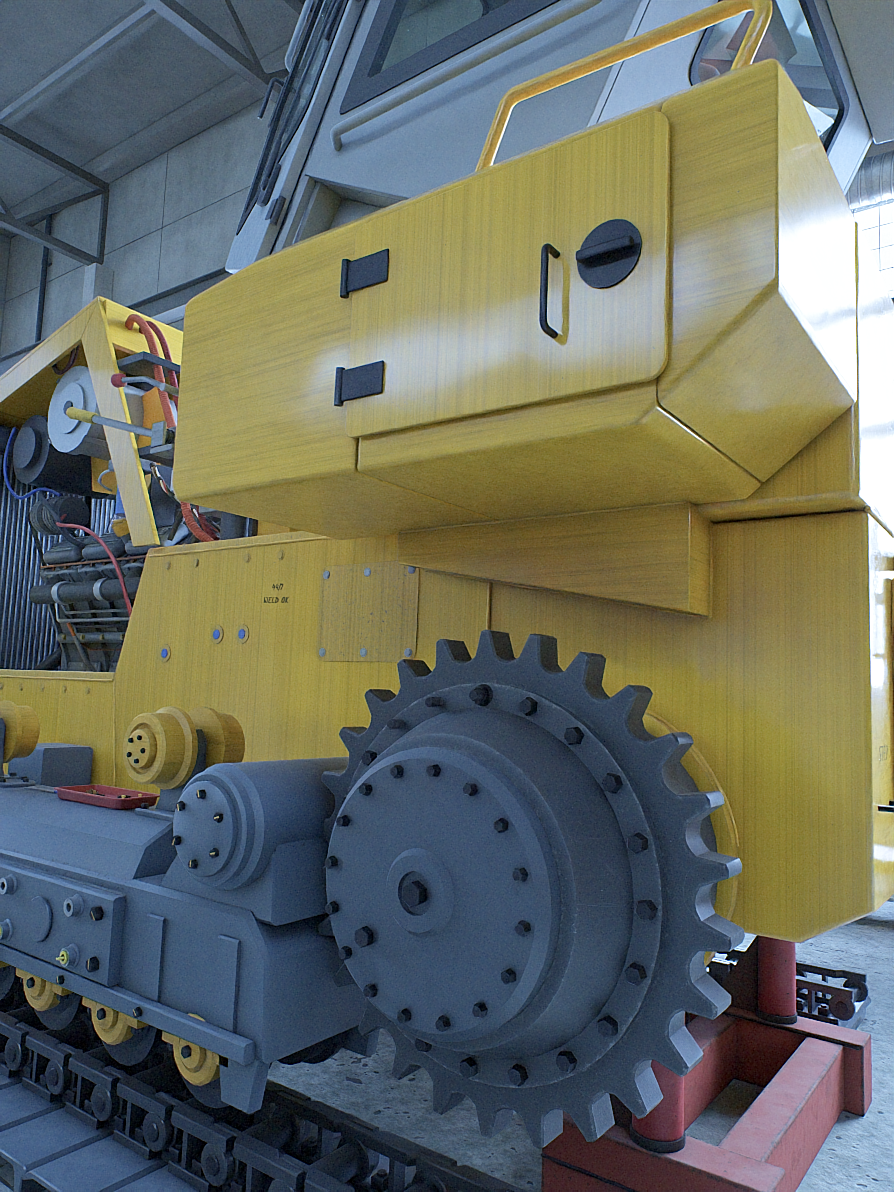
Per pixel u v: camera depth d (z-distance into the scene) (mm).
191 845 1681
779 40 2419
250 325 1776
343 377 1567
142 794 2308
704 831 1639
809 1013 2851
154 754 2004
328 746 2347
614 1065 1359
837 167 2828
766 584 1699
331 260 1651
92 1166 1836
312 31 2912
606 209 1283
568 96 1937
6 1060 2232
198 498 1834
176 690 2766
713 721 1731
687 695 1769
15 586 3967
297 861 1717
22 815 2279
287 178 2467
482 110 2083
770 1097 2060
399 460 1495
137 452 2998
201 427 1837
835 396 1488
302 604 2467
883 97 2709
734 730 1705
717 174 1200
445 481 1602
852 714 1581
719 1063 2438
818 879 1585
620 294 1253
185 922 1778
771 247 1143
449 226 1463
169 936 1803
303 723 2413
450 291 1446
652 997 1335
